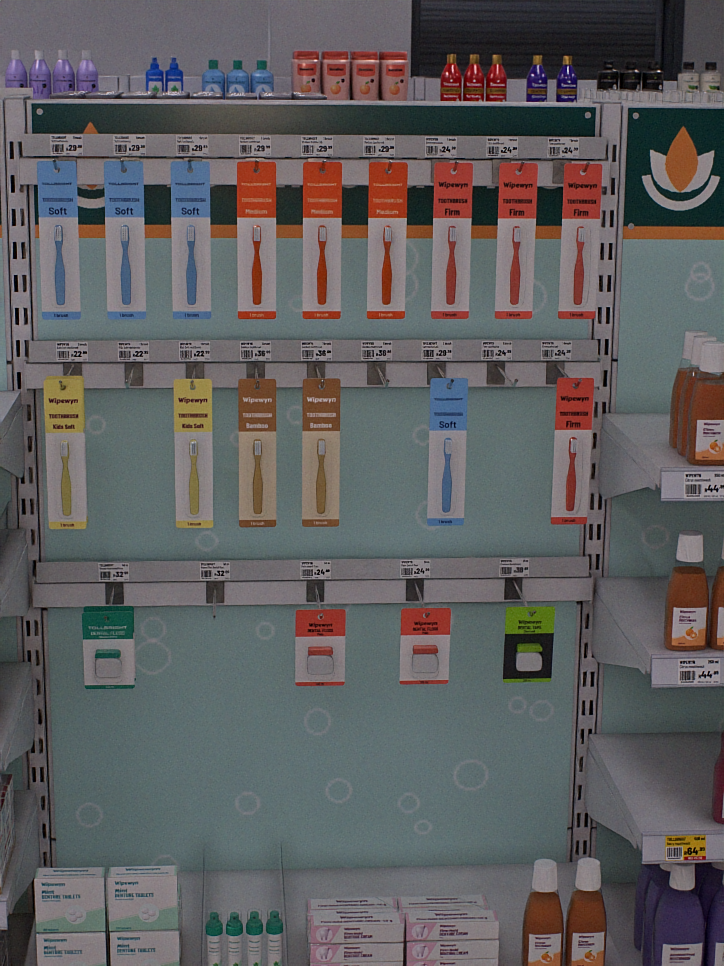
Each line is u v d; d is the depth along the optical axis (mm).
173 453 2791
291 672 2890
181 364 2739
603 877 3016
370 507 2834
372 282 2571
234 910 2822
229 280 2733
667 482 2445
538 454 2833
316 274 2562
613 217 2755
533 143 2695
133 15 7657
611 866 3012
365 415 2798
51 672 2861
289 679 2892
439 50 11538
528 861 2999
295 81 5069
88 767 2903
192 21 7680
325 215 2539
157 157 2682
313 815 2951
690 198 2754
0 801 2549
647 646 2550
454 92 5102
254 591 2833
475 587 2858
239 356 2739
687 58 8854
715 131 2732
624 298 2784
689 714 2957
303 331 2760
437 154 2688
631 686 2938
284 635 2874
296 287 2743
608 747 2893
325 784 2940
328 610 2674
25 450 2774
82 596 2815
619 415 2806
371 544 2848
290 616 2867
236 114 2675
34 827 2862
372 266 2564
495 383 2779
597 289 2778
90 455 2782
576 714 2946
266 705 2900
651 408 2829
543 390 2809
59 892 2548
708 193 2754
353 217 2724
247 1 7677
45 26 7641
